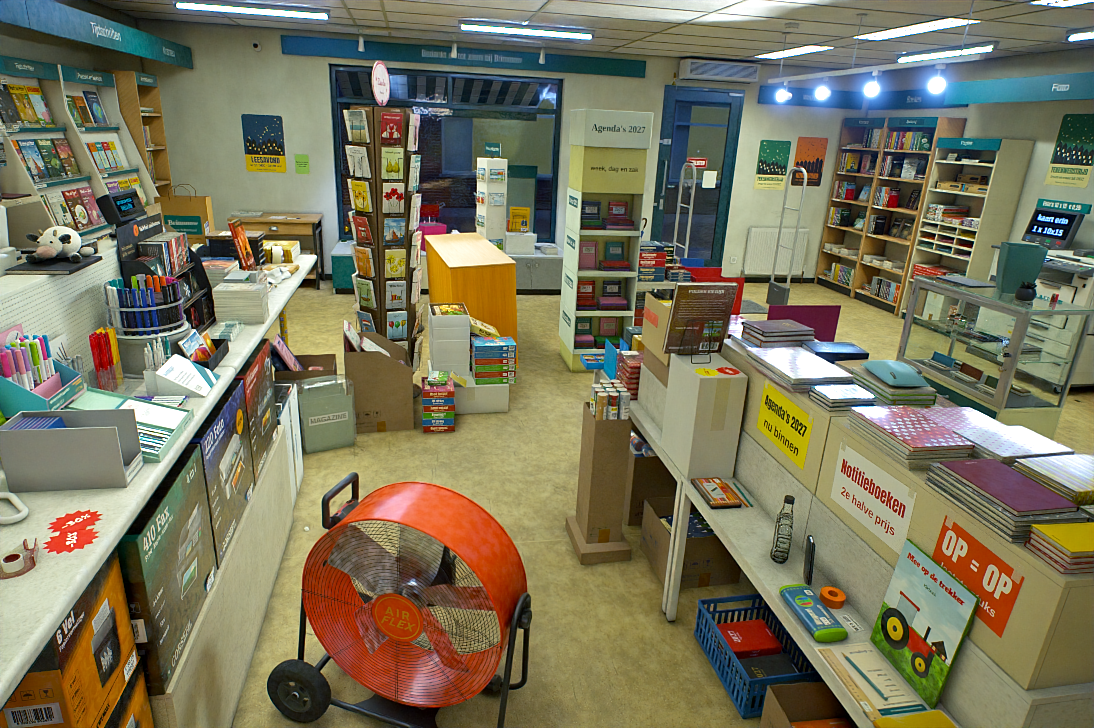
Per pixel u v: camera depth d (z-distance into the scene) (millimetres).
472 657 2223
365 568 2090
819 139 8549
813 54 7064
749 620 2558
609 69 7792
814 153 8599
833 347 2361
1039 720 1299
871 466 1721
